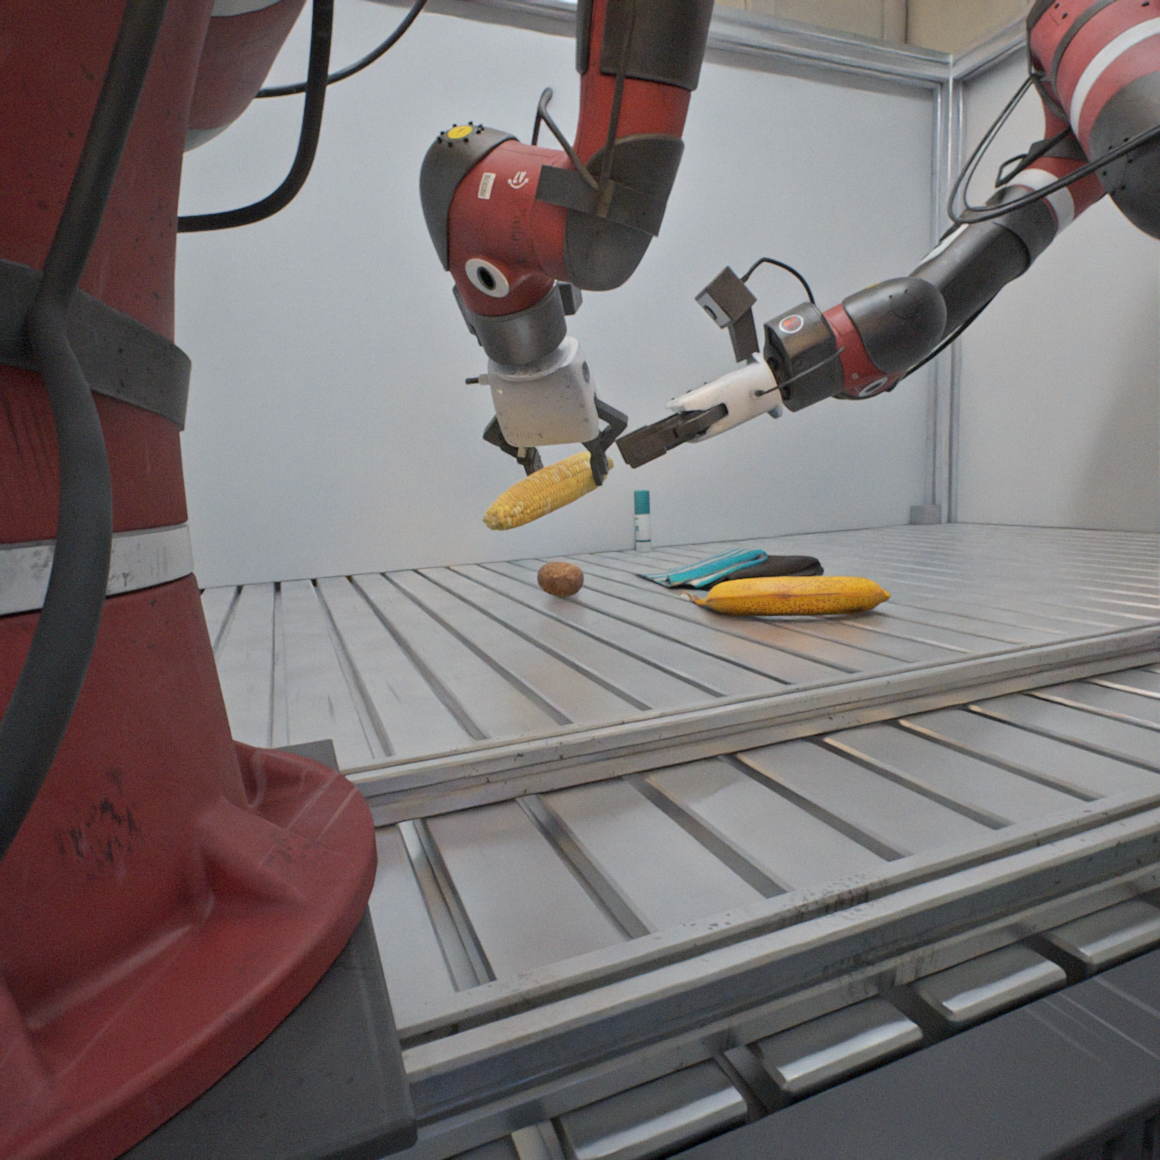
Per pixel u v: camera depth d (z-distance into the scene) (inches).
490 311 24.88
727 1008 6.56
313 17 7.49
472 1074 5.56
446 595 33.04
